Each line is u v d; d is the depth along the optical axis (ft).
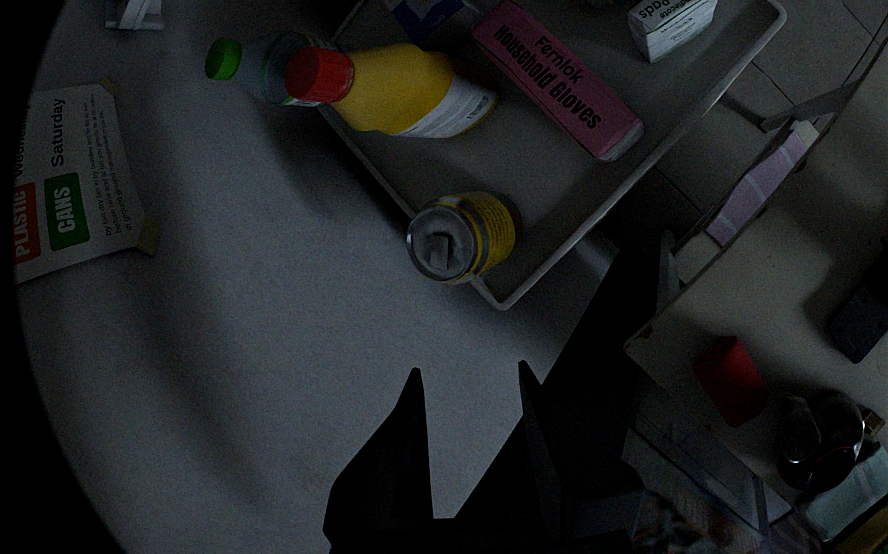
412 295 1.371
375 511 0.318
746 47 1.147
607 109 0.903
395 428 0.439
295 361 0.855
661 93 1.246
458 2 1.170
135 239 0.658
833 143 1.151
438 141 1.458
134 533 0.237
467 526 0.313
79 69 0.642
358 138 1.545
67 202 0.481
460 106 1.178
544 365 1.588
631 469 0.374
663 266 2.501
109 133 0.704
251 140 1.299
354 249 1.328
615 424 1.802
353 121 0.939
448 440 1.001
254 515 0.497
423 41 1.218
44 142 0.422
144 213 0.721
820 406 1.179
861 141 1.115
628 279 3.756
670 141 1.235
